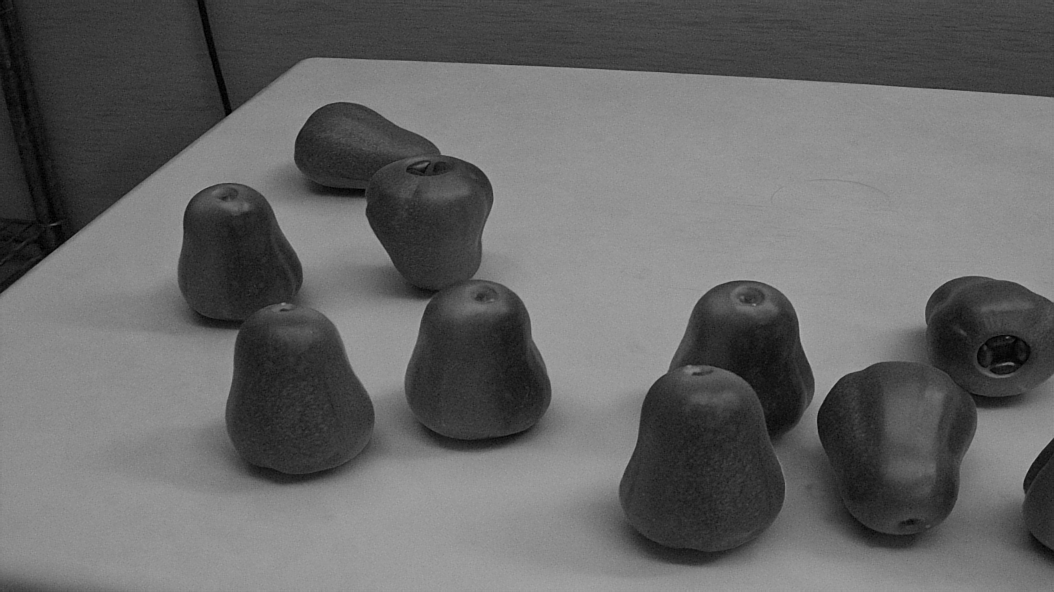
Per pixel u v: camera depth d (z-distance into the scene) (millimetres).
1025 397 628
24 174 1332
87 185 1351
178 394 662
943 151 874
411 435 624
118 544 563
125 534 568
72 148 1330
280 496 588
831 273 739
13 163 1359
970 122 915
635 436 616
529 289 738
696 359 587
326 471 603
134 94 1276
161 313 732
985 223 783
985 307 600
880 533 549
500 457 607
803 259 754
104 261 788
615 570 538
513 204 829
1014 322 597
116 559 554
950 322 608
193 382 671
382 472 601
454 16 1154
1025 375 604
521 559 546
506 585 533
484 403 595
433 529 565
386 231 697
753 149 887
